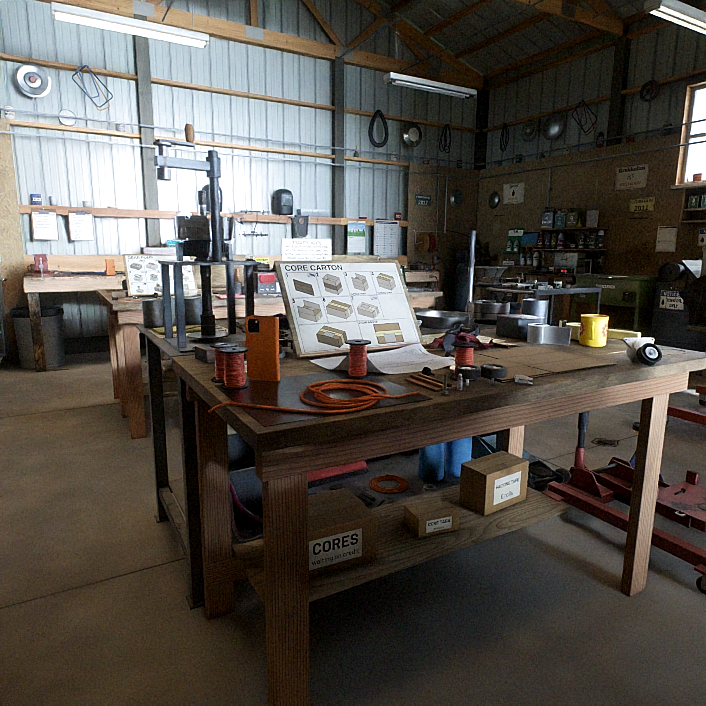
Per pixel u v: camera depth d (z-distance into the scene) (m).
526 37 6.985
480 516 1.914
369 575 1.561
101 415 3.747
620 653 1.553
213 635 1.614
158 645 1.572
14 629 1.633
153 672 1.471
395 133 7.546
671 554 2.067
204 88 6.091
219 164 1.556
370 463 2.531
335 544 1.561
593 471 2.350
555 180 7.025
